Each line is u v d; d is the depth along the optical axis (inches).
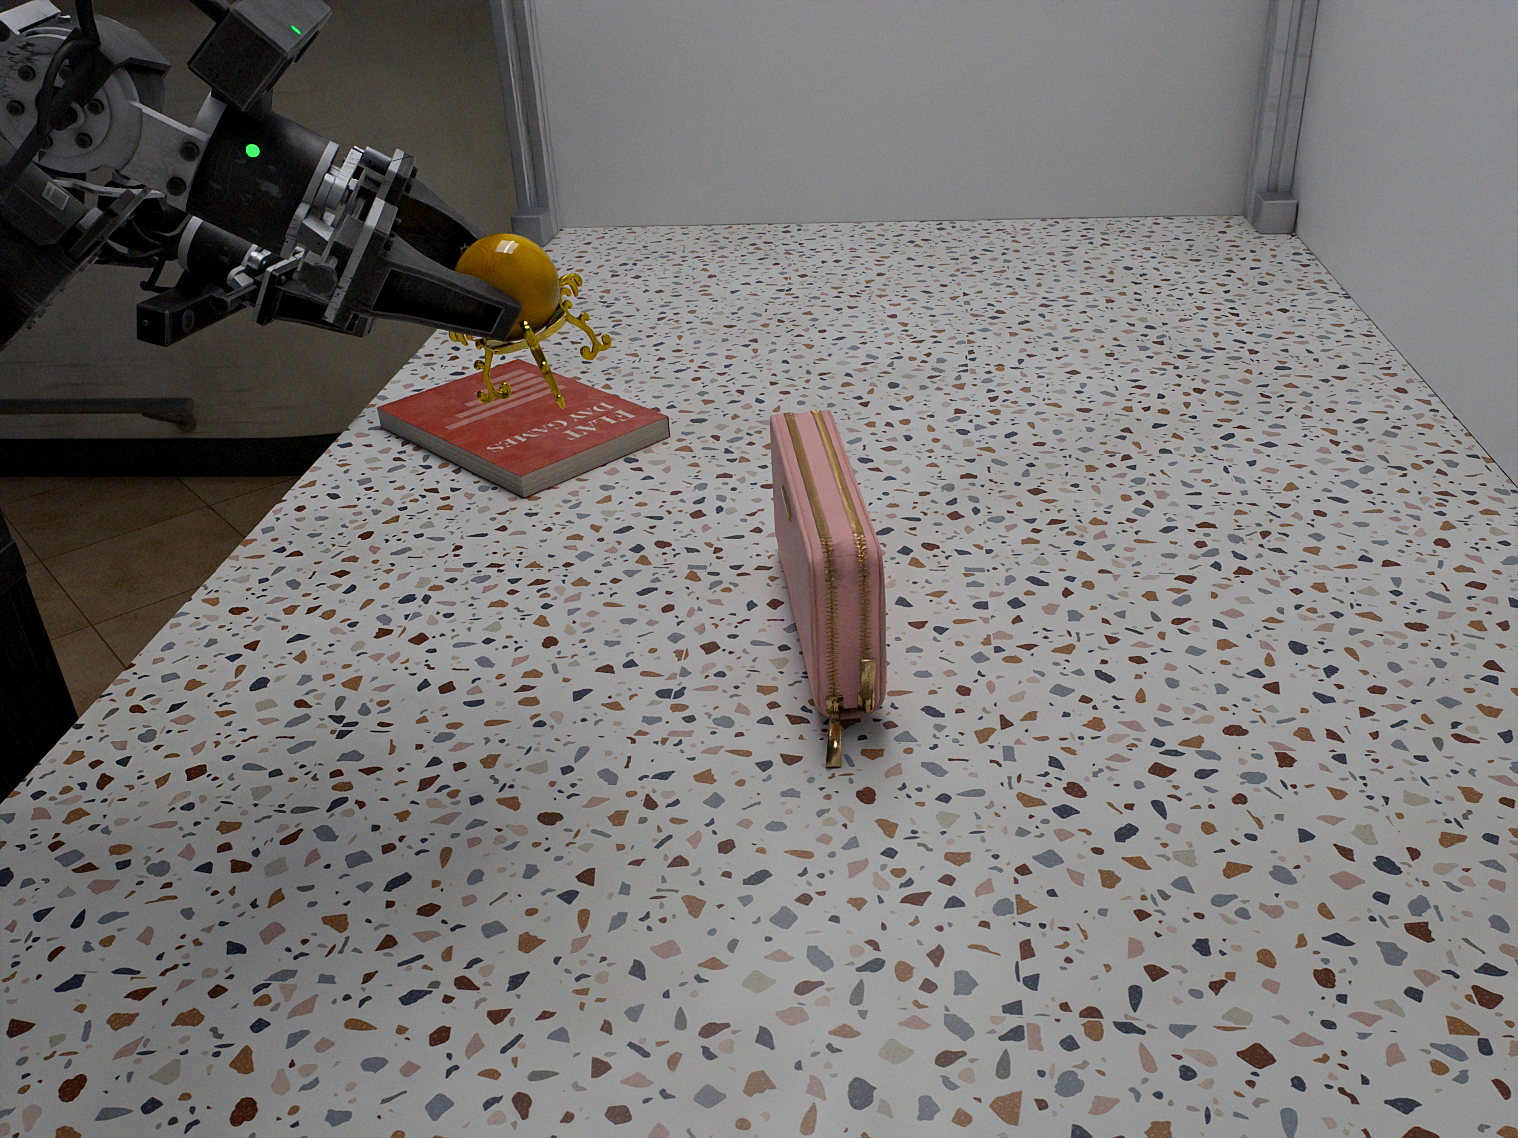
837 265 55.64
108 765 27.66
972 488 36.99
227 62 19.88
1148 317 48.39
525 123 59.35
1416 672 28.40
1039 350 46.00
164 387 110.29
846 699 27.51
